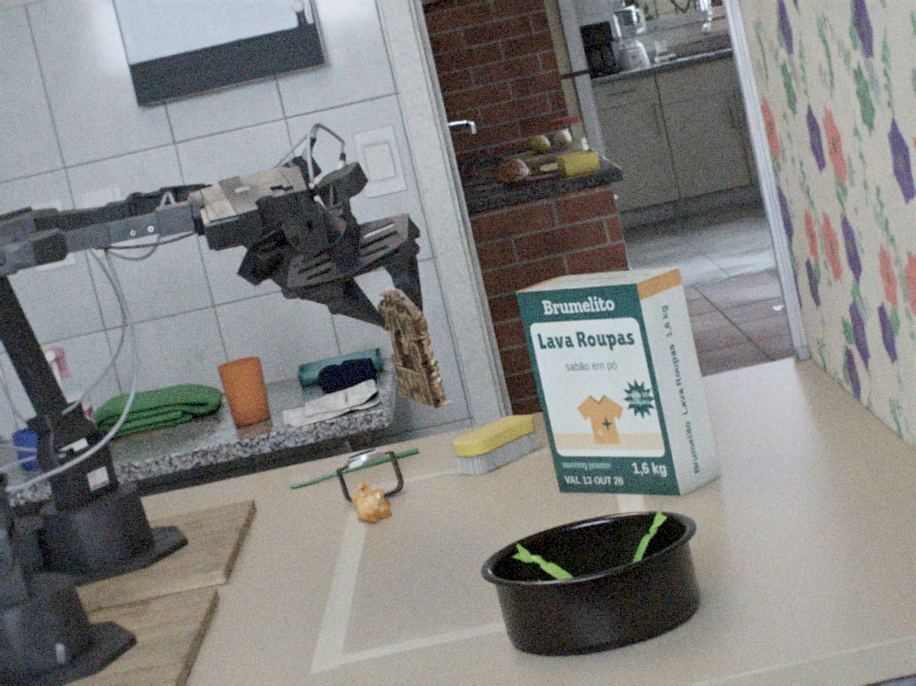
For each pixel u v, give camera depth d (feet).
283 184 6.295
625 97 35.739
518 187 15.183
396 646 5.937
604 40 36.132
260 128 11.046
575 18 26.959
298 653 6.087
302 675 5.853
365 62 10.994
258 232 6.248
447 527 7.273
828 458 7.039
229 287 11.190
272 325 11.230
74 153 11.052
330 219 6.457
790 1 7.377
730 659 5.170
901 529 5.978
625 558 5.987
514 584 5.476
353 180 6.650
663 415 6.926
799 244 8.509
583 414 7.214
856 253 7.188
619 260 15.006
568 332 7.154
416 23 10.969
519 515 7.215
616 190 36.015
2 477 6.396
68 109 11.012
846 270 7.479
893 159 6.173
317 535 7.594
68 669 6.157
